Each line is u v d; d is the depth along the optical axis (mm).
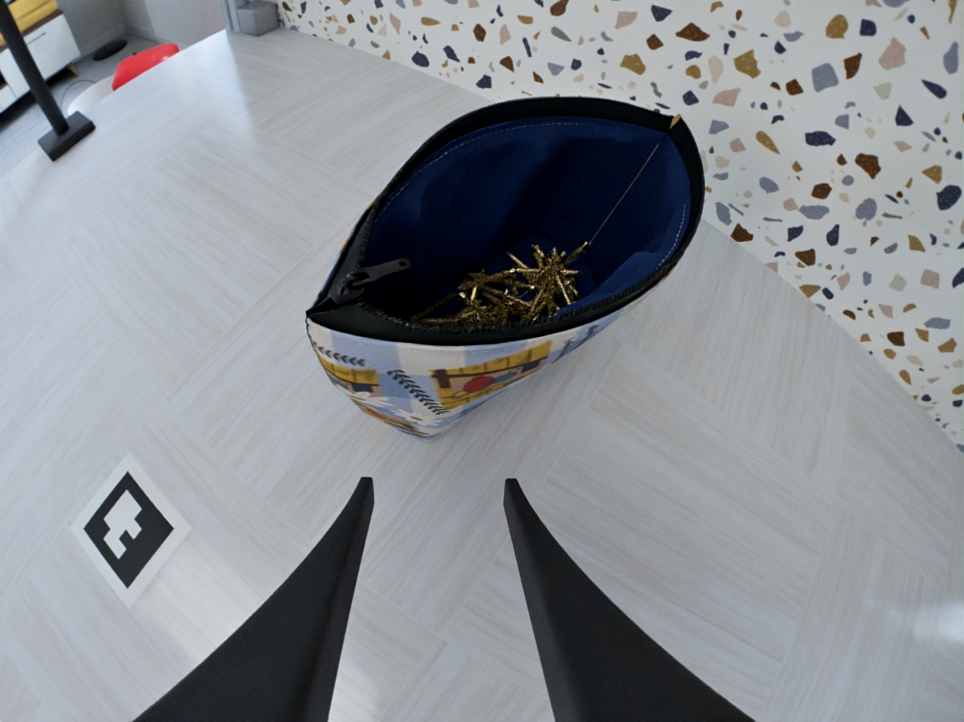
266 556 184
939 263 208
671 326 277
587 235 272
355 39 380
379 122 330
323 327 112
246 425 210
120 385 205
